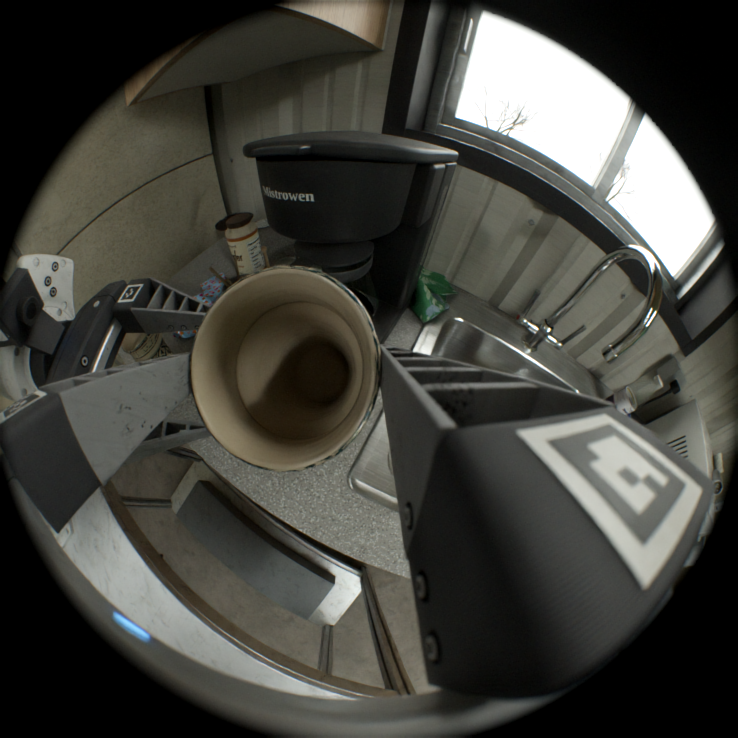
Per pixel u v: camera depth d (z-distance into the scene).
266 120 0.296
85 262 0.202
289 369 0.157
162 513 0.797
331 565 0.756
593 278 0.254
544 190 0.241
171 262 0.480
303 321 0.121
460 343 0.522
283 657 0.141
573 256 0.304
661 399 0.309
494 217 0.346
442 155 0.146
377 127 0.279
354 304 0.075
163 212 0.356
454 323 0.481
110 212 0.203
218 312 0.078
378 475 0.301
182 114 0.176
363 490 0.287
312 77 0.185
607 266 0.216
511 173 0.252
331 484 0.290
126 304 0.090
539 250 0.343
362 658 0.545
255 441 0.084
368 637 0.637
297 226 0.165
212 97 0.206
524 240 0.362
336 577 0.727
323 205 0.146
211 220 0.532
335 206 0.148
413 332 0.435
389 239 0.300
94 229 0.184
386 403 0.063
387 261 0.335
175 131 0.204
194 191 0.404
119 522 0.167
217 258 0.507
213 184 0.446
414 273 0.338
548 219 0.287
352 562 0.880
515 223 0.335
